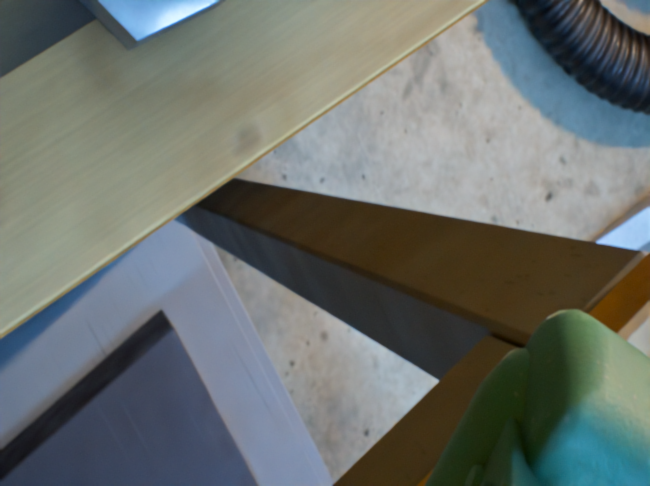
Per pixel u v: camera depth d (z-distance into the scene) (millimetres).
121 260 941
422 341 280
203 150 161
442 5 173
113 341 944
